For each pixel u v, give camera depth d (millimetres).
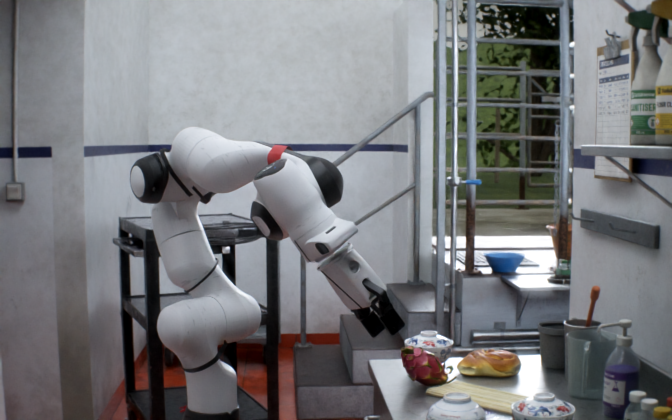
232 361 4401
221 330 1843
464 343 4431
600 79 1999
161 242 1899
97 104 4107
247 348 5970
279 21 5794
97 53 4077
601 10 2022
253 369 5410
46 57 3772
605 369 1706
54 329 3887
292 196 1486
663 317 1700
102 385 4174
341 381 4463
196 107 5808
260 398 4785
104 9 4209
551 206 9176
